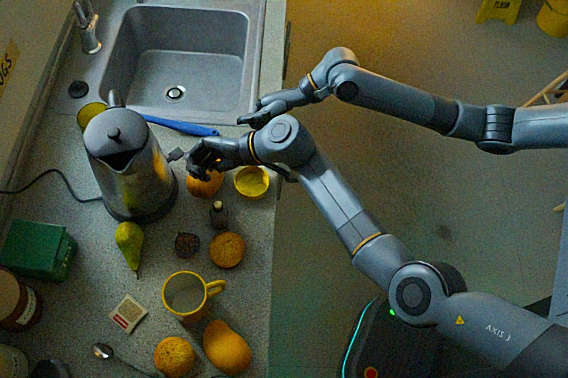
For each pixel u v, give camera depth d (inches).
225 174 38.81
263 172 38.66
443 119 32.79
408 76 94.90
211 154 34.05
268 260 35.62
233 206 37.48
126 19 47.43
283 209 77.00
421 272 22.67
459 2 109.74
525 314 19.77
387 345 58.30
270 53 46.03
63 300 32.26
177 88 51.02
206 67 52.96
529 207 82.67
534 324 19.11
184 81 51.62
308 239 74.91
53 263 30.33
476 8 109.48
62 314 31.77
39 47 17.19
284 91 34.73
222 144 30.90
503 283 74.75
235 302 33.76
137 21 49.20
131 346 31.35
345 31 99.34
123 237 32.88
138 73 51.53
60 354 30.44
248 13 48.47
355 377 55.98
